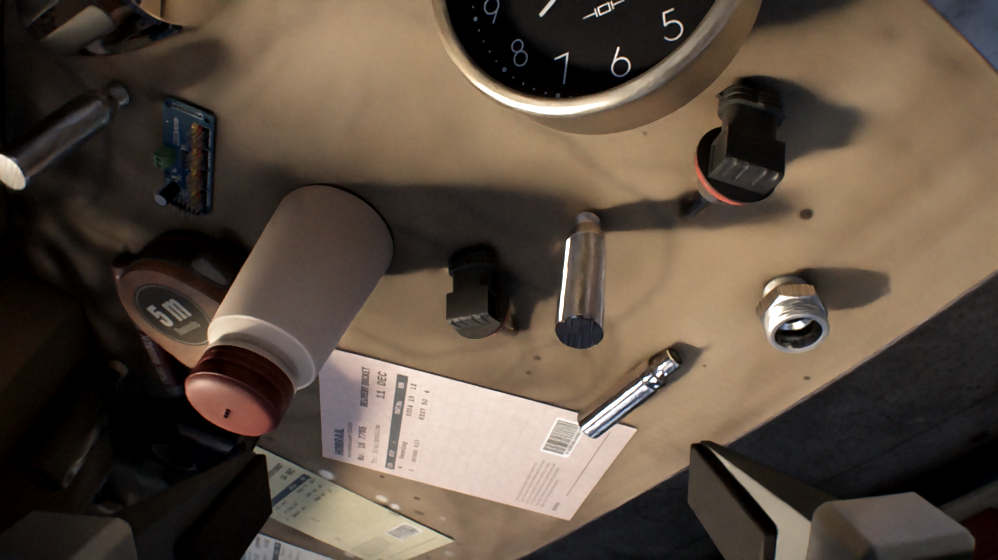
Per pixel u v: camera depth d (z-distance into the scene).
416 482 0.450
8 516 0.350
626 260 0.261
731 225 0.239
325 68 0.221
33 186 0.293
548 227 0.256
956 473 1.725
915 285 0.243
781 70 0.192
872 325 0.263
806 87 0.194
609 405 0.305
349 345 0.341
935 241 0.226
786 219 0.232
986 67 0.175
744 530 0.076
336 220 0.246
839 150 0.208
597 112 0.135
